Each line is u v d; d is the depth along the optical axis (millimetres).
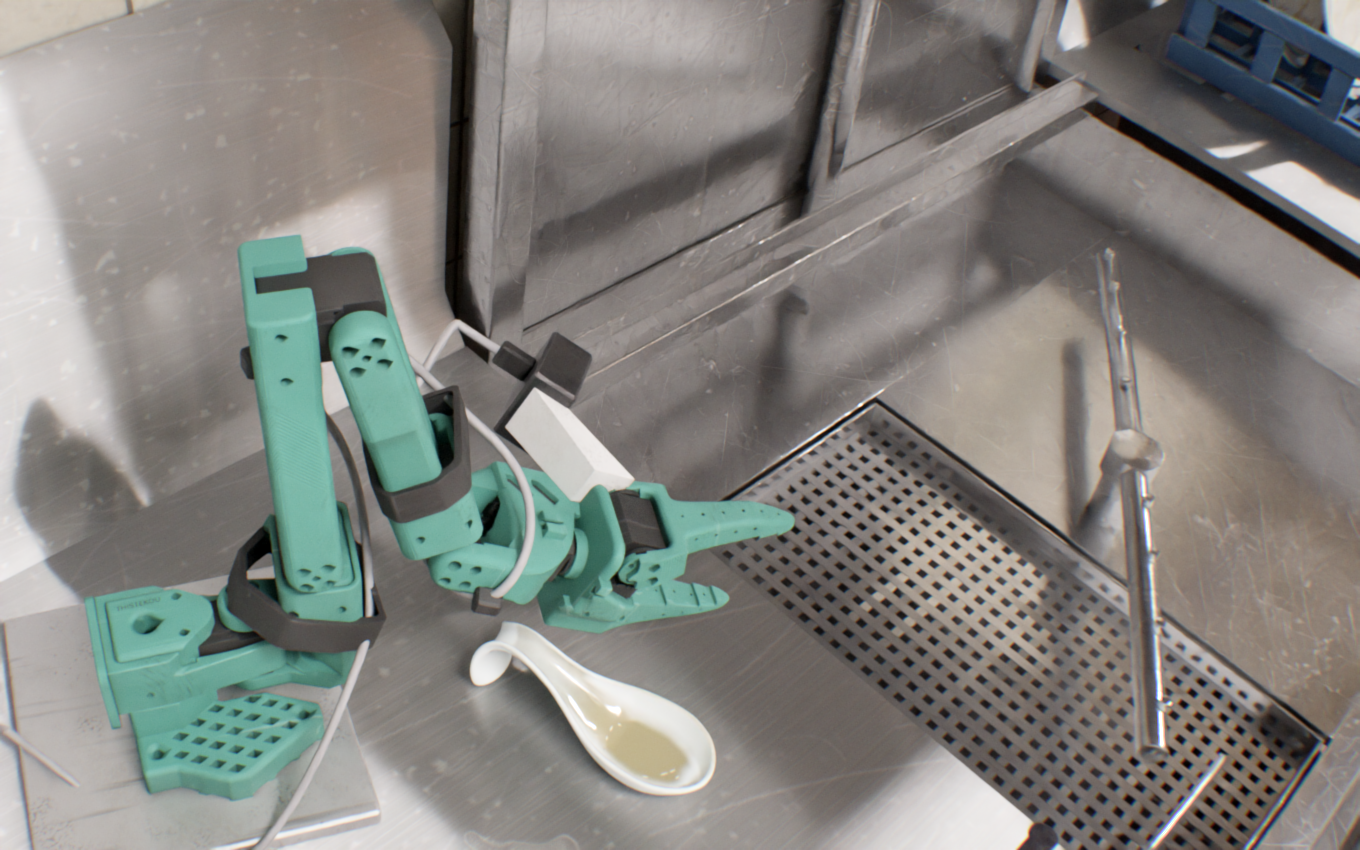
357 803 613
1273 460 1007
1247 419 1042
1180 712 849
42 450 708
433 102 764
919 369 1061
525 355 661
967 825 632
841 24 957
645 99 867
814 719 676
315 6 711
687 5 842
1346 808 638
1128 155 1184
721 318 929
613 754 650
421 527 560
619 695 665
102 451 739
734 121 948
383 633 701
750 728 670
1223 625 880
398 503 543
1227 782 807
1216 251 1149
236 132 682
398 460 532
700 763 647
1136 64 1241
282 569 582
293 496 524
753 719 675
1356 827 629
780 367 1052
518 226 822
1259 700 841
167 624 593
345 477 780
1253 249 1118
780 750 661
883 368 1059
